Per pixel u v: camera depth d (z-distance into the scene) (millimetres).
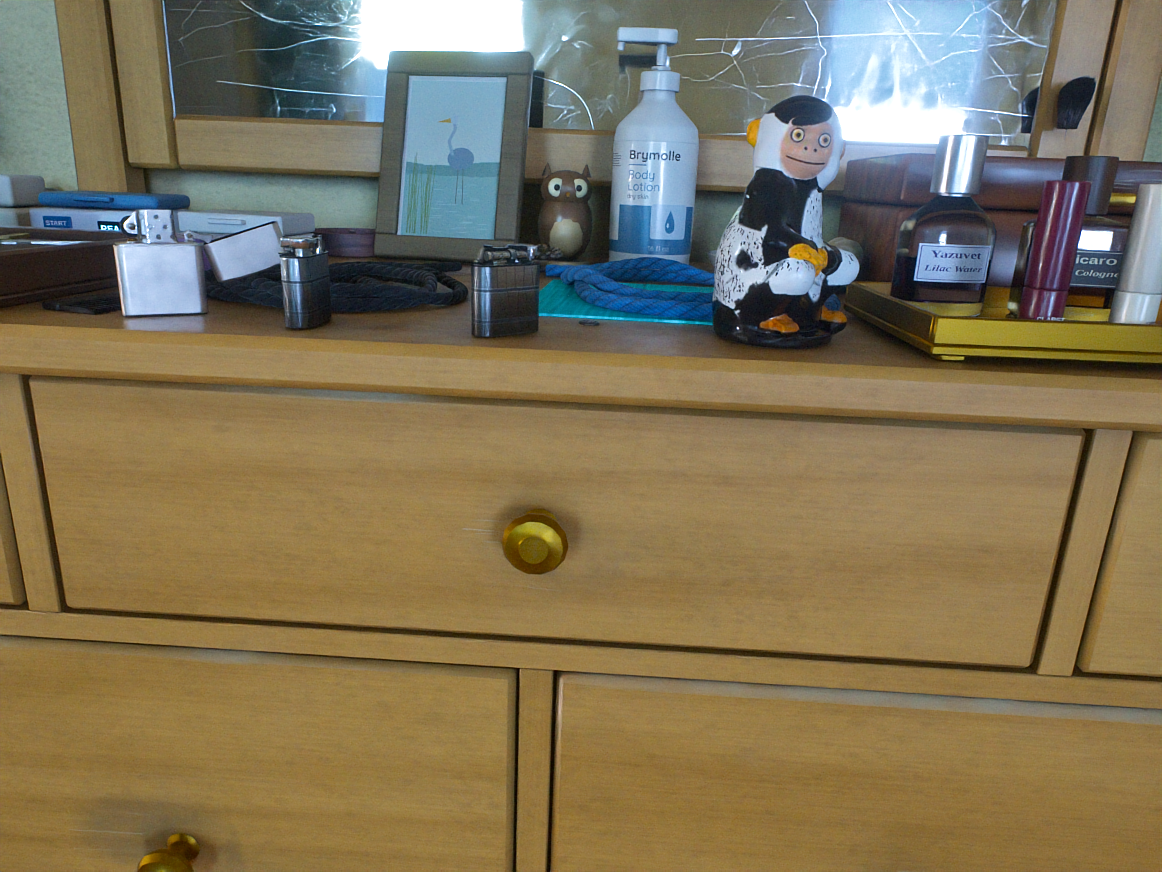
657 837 462
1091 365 388
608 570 414
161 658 445
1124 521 392
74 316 409
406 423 397
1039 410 364
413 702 444
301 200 873
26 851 490
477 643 433
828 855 459
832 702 430
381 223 725
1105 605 405
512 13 742
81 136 779
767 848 460
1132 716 424
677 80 679
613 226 710
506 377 373
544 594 420
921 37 730
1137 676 423
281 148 780
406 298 463
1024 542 398
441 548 416
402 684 441
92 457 411
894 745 436
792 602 414
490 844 470
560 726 445
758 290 386
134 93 773
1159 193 378
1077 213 379
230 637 440
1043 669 419
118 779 471
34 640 449
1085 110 706
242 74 770
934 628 414
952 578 405
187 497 415
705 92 753
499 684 438
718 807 454
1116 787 436
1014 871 456
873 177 616
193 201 880
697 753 444
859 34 732
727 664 428
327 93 771
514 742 453
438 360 373
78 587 434
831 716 432
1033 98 739
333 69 764
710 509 401
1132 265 391
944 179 439
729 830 458
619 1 734
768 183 380
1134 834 444
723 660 428
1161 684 418
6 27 838
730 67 745
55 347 381
